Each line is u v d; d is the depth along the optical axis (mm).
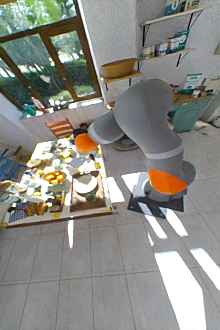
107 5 883
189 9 1010
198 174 1555
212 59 1458
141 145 345
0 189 839
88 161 1121
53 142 1434
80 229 1346
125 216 1355
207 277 934
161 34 1194
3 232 1478
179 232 1164
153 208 1351
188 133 2143
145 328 825
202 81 1702
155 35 1196
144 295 928
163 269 1008
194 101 1559
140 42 1231
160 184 444
